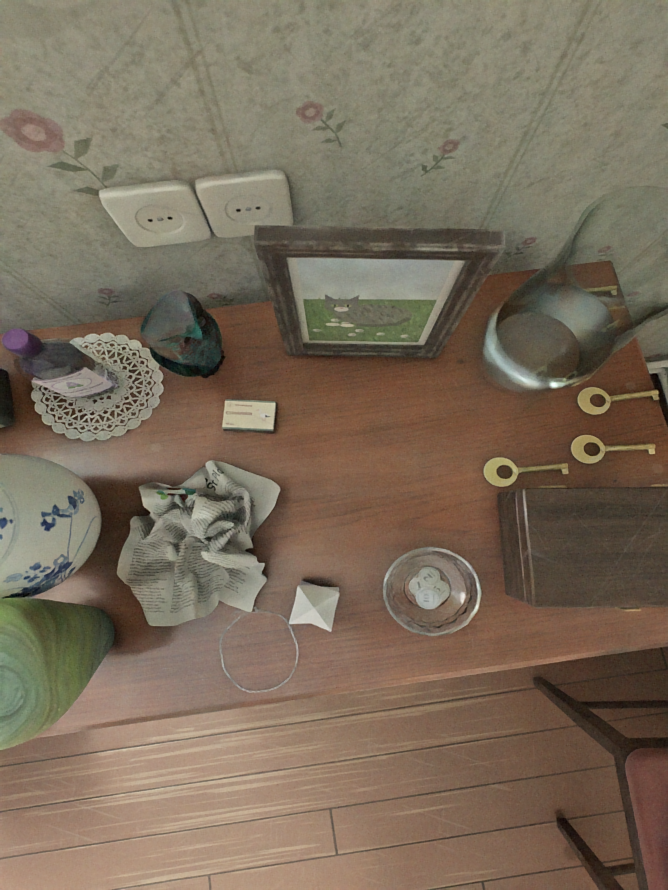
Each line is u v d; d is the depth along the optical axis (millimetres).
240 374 514
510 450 496
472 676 1251
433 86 365
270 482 473
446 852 1167
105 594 467
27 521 349
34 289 566
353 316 435
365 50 330
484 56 346
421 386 511
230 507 443
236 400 494
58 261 519
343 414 504
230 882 1155
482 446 497
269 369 515
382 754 1213
